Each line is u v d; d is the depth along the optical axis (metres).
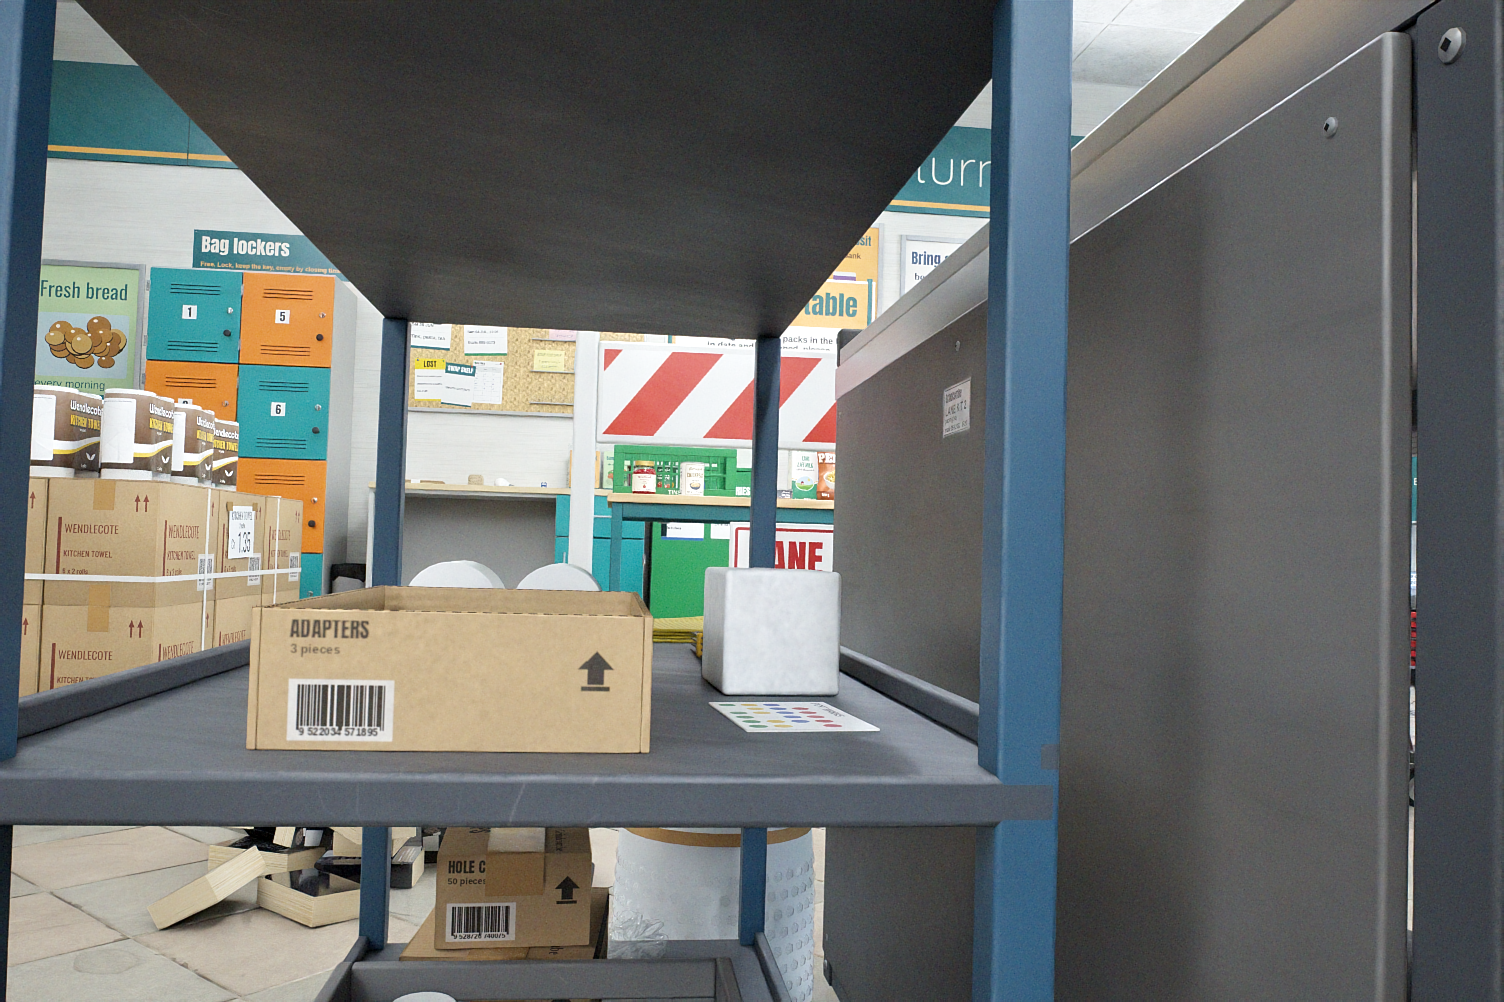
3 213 0.426
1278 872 0.450
